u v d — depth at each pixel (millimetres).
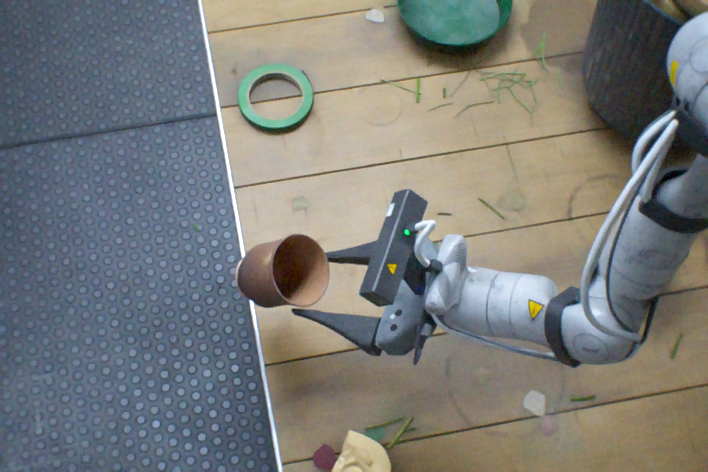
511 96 1687
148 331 2474
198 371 2438
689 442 1470
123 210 2597
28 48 2771
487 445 1462
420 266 1255
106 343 2460
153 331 2474
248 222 1588
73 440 2368
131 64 2759
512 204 1609
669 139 980
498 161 1640
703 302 1554
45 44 2777
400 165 1633
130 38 2791
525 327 1224
